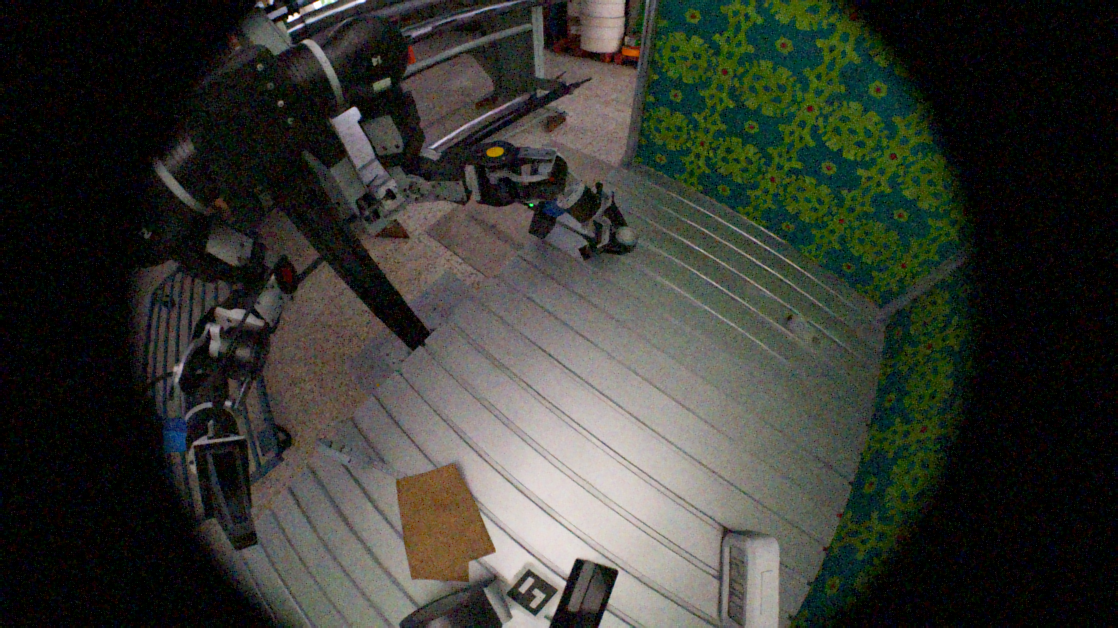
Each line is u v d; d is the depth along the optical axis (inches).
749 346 18.86
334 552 12.94
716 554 12.86
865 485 12.58
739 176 22.48
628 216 24.82
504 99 101.19
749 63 15.61
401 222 69.82
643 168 28.15
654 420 16.91
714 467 15.31
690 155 24.25
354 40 9.23
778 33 12.96
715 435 16.21
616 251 22.26
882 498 10.80
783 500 13.87
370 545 13.37
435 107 101.82
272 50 28.56
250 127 7.98
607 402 18.03
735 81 17.19
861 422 15.48
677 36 17.23
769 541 10.66
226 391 9.48
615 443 16.38
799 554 12.13
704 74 18.26
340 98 10.73
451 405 17.67
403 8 43.11
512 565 13.20
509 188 18.98
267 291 13.33
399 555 13.22
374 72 10.87
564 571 13.01
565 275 22.03
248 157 8.54
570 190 20.17
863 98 12.12
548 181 18.31
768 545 10.49
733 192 23.92
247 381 10.60
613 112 93.64
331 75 9.59
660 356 18.84
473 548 13.35
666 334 19.56
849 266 20.04
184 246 8.68
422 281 60.78
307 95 9.33
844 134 14.44
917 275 15.72
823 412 16.18
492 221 67.94
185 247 8.63
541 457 16.13
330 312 57.84
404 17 201.02
